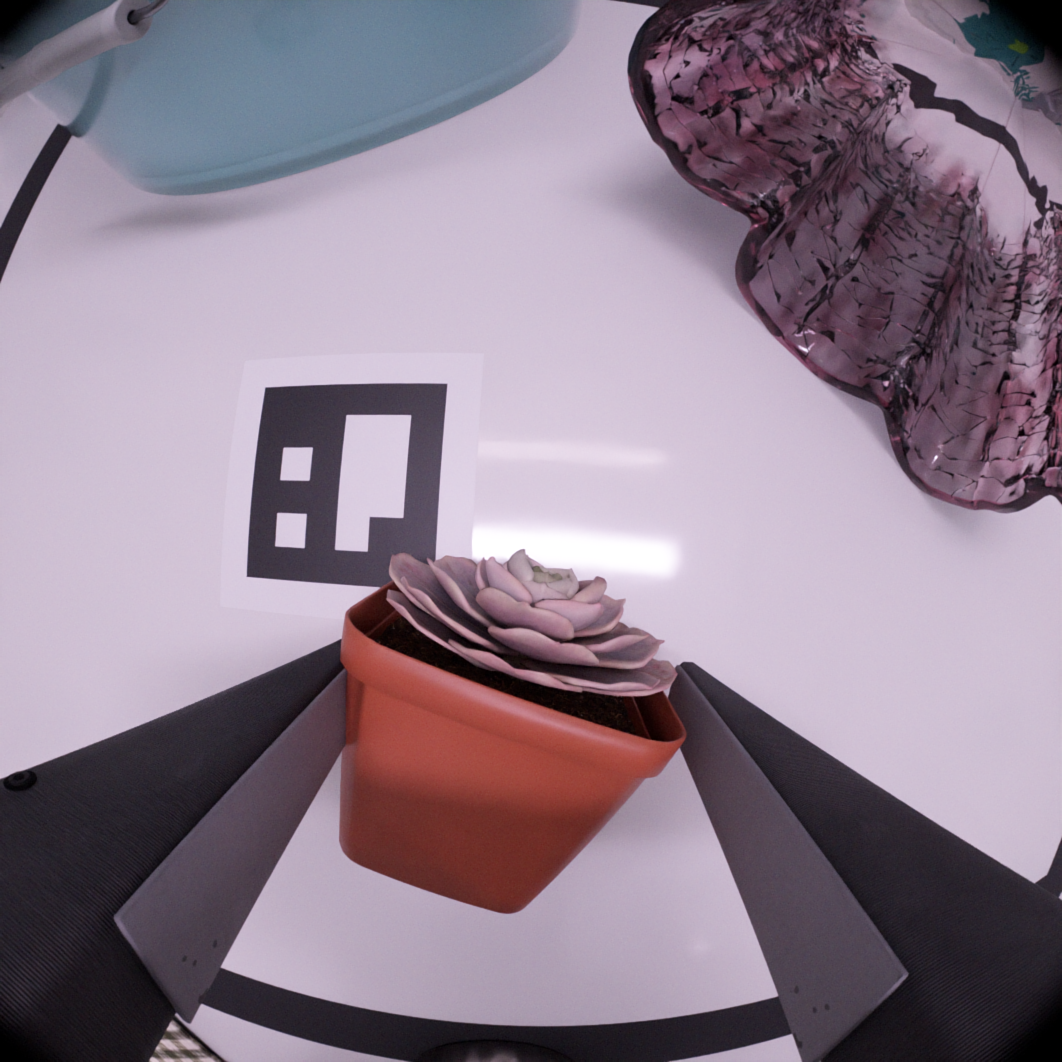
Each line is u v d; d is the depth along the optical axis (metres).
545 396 0.137
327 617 0.134
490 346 0.138
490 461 0.136
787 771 0.058
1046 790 0.132
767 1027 0.127
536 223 0.140
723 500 0.136
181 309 0.138
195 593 0.134
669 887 0.131
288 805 0.057
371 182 0.140
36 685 0.131
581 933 0.130
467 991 0.128
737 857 0.058
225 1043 0.123
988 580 0.136
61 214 0.140
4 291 0.138
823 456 0.137
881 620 0.135
